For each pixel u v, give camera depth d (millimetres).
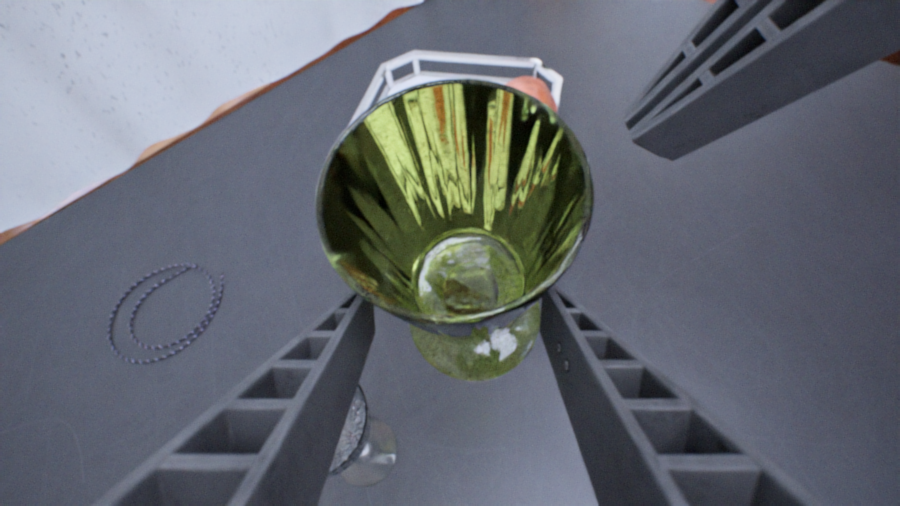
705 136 133
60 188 671
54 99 594
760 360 462
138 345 532
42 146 625
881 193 565
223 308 551
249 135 730
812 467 405
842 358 456
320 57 1634
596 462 98
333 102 760
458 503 413
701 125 128
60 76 594
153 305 562
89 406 495
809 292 499
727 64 116
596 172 624
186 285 575
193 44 695
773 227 550
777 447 417
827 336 470
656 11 832
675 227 562
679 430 88
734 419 433
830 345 465
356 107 748
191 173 691
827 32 98
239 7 698
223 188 667
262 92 883
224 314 546
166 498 74
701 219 565
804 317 484
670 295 511
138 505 69
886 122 631
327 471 104
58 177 661
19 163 616
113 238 630
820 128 635
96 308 567
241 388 93
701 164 616
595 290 522
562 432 439
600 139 659
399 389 477
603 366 102
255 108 769
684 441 89
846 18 95
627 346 111
